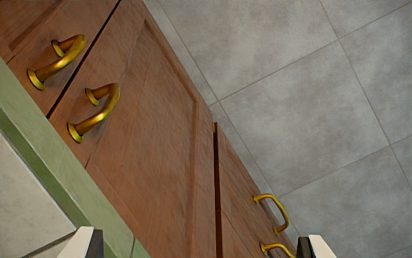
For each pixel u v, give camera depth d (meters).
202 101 1.233
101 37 0.804
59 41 0.656
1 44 0.526
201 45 1.333
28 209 0.461
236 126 1.418
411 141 1.440
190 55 1.342
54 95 0.577
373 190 1.498
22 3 0.624
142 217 0.649
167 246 0.673
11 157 0.442
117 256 0.484
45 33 0.630
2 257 0.480
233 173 1.199
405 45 1.338
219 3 1.293
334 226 1.543
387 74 1.366
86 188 0.490
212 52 1.340
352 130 1.426
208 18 1.307
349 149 1.448
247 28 1.317
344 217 1.531
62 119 0.568
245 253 0.965
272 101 1.392
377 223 1.540
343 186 1.492
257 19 1.309
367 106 1.400
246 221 1.116
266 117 1.409
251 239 1.064
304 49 1.339
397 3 1.297
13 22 0.586
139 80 0.888
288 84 1.374
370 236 1.557
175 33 1.320
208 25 1.313
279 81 1.371
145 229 0.646
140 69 0.926
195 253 0.738
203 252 0.769
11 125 0.433
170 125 0.919
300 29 1.319
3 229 0.469
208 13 1.302
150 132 0.808
